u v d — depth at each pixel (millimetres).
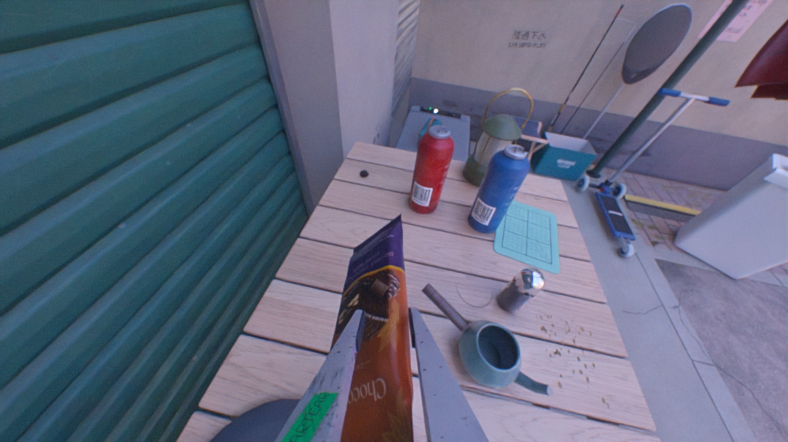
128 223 405
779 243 1214
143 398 495
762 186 1172
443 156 439
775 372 1081
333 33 567
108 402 430
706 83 1553
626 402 348
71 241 335
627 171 2070
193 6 425
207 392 312
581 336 405
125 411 460
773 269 1488
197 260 547
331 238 487
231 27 501
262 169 692
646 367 1046
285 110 705
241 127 587
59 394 361
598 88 1694
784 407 991
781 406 993
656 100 1528
